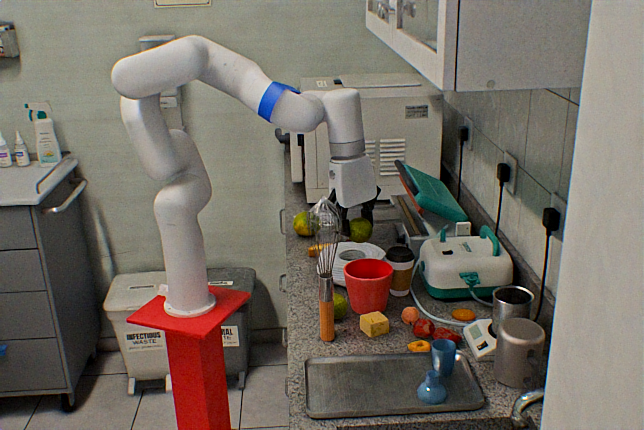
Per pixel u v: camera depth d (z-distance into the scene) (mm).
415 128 2023
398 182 2086
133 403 2651
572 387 429
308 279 1632
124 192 2736
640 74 325
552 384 469
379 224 1949
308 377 1247
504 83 956
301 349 1344
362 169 1417
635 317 336
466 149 1990
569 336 433
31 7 2448
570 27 931
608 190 366
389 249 1520
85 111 2602
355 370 1264
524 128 1494
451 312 1464
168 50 1298
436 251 1529
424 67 1069
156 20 2489
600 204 378
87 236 2801
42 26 2475
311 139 2018
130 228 2798
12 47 2439
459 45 932
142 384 2690
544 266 1355
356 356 1291
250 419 2539
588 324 400
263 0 2483
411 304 1502
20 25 2469
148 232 2809
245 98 1356
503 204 1668
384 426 1126
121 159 2683
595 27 379
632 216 337
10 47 2423
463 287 1492
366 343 1358
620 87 348
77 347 2605
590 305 396
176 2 2465
